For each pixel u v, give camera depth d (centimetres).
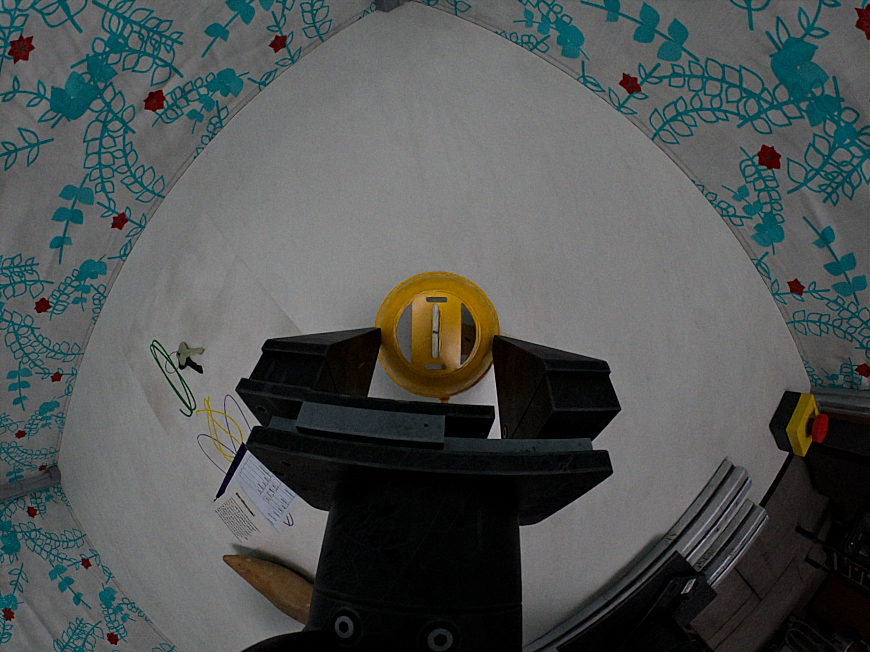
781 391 23.9
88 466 32.3
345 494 7.3
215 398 30.1
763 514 19.3
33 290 19.2
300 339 10.4
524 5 23.3
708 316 26.1
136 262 32.8
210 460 29.7
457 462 6.6
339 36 32.4
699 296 26.3
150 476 30.6
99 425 32.2
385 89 30.9
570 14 20.7
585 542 25.8
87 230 24.0
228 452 29.6
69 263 23.6
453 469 6.5
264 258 30.5
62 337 27.4
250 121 32.3
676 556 20.2
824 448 60.0
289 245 30.4
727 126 17.4
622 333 27.0
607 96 27.8
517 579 5.9
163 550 29.9
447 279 18.8
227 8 18.4
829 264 13.8
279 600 22.8
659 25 14.6
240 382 8.1
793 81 7.3
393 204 29.7
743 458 24.1
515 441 7.6
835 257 12.7
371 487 6.9
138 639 23.0
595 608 23.5
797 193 14.2
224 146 32.4
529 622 25.3
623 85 24.5
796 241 17.3
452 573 5.2
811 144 9.5
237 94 30.3
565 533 26.1
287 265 30.2
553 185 28.5
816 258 15.4
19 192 11.6
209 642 28.2
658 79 20.2
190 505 29.7
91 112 15.0
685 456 25.3
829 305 15.8
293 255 30.2
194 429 30.1
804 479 75.0
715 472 24.6
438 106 30.1
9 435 19.1
